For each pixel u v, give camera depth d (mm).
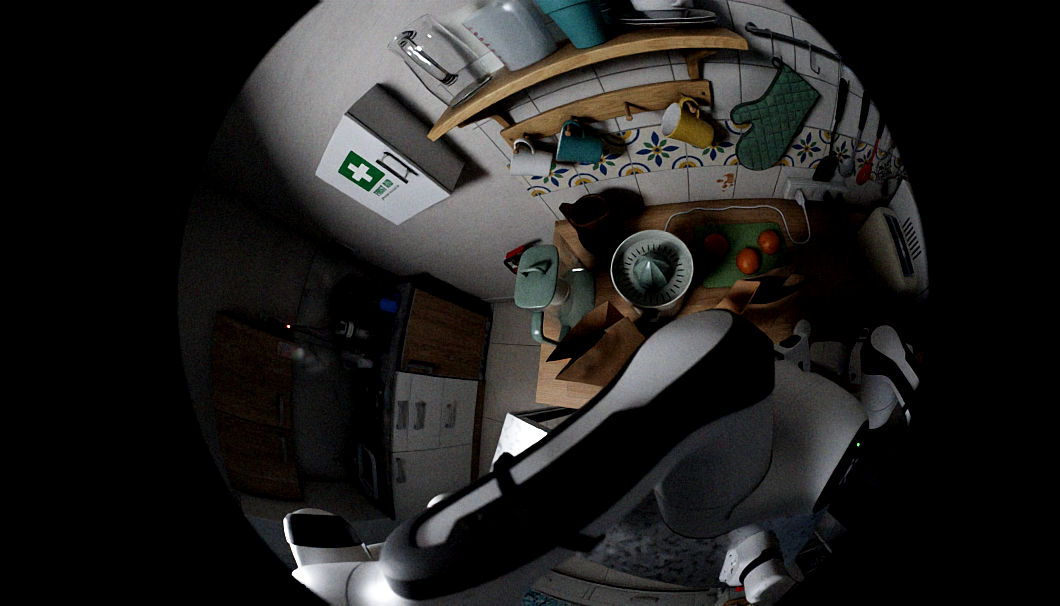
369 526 680
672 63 262
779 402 114
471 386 1655
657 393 95
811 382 98
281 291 836
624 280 504
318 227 904
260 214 622
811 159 297
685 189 596
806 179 362
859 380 157
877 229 170
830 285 355
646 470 71
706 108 334
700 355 98
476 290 1774
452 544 51
